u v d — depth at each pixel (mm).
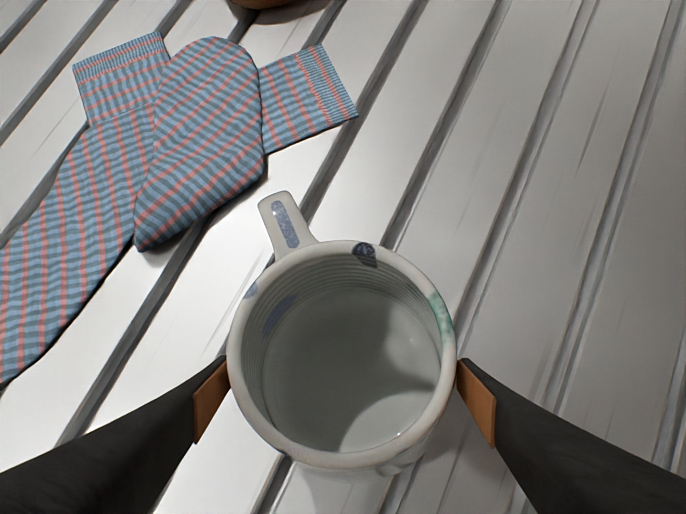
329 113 306
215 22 346
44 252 285
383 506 239
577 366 244
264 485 235
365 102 326
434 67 318
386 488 231
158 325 268
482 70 314
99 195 295
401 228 291
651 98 311
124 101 321
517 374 245
